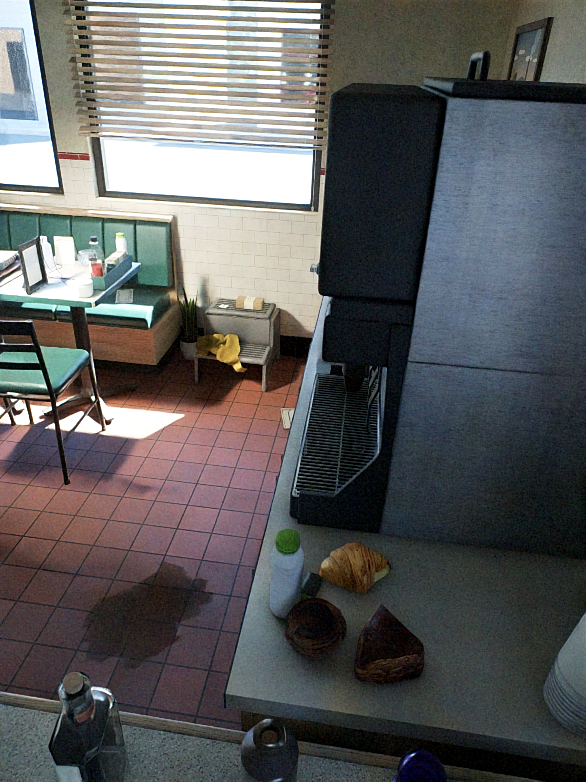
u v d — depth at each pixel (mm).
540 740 811
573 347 905
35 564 2204
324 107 3056
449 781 760
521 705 855
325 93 3097
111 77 3142
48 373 2531
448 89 793
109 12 2987
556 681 834
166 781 747
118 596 2088
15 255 3024
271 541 1130
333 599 1013
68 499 2534
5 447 2851
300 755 782
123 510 2486
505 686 881
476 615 994
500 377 948
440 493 1084
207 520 2451
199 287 3711
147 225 3445
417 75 2953
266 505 2549
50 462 2759
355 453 1392
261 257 3553
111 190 3528
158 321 3427
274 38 2939
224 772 759
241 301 3473
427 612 996
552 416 970
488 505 1082
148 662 1864
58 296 2640
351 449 1406
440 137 791
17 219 3532
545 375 936
